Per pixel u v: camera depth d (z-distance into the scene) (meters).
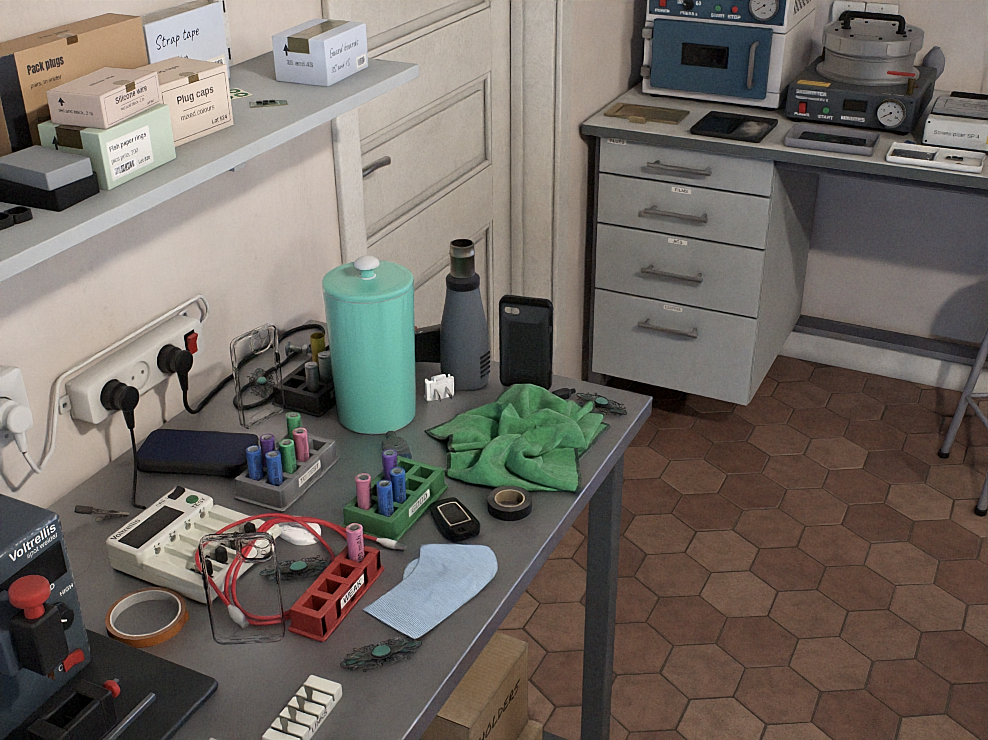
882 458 3.131
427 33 2.334
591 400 1.634
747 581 2.688
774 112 2.928
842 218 3.378
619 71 3.072
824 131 2.749
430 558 1.358
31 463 1.366
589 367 3.212
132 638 1.238
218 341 1.745
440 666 1.213
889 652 2.478
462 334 1.671
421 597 1.302
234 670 1.211
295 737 1.109
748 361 2.975
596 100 2.963
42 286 1.407
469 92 2.576
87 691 1.101
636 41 3.144
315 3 1.791
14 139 1.231
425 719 1.167
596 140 2.902
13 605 0.992
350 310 1.514
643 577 2.704
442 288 2.640
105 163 1.169
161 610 1.295
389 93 2.244
